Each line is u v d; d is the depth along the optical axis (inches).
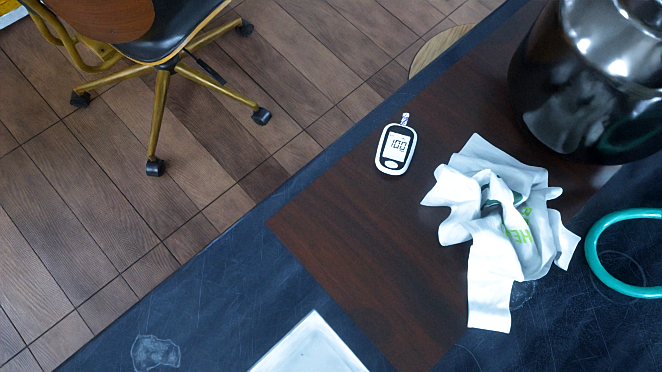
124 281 57.34
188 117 66.36
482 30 32.63
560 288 25.76
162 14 47.33
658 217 26.19
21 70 69.06
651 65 20.45
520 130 29.46
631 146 24.34
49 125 65.60
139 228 59.95
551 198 26.63
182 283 25.64
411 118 29.73
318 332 30.41
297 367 31.30
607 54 21.07
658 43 20.11
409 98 30.43
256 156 64.09
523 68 26.02
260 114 64.17
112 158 63.75
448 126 29.53
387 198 27.59
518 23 32.76
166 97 62.02
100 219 60.37
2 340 54.68
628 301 25.54
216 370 23.96
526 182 25.44
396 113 29.86
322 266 25.97
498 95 30.46
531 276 25.36
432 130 29.41
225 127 65.80
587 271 26.14
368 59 70.60
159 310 25.08
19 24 72.27
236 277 25.79
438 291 25.51
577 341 24.71
